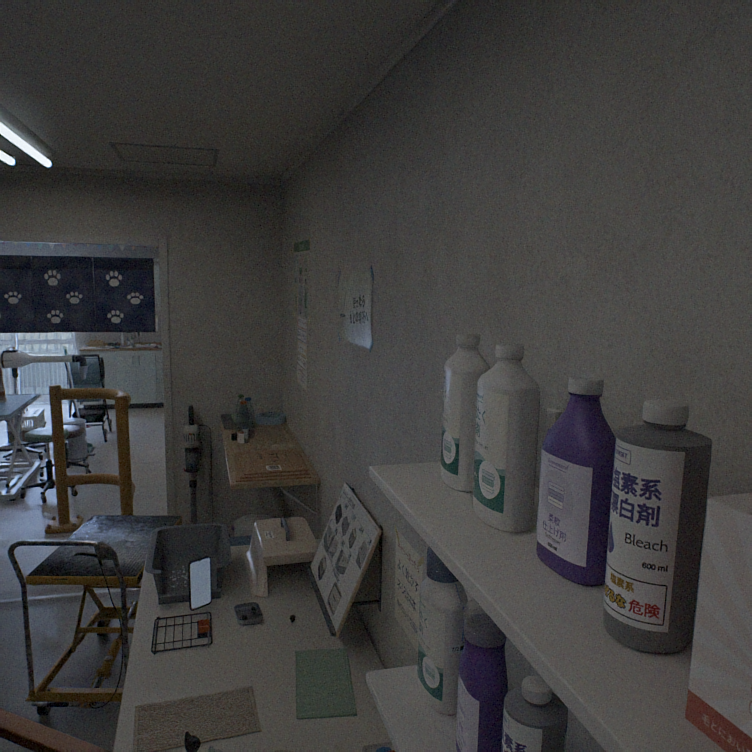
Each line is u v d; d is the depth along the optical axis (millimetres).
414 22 1405
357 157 2006
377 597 1900
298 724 1591
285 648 1916
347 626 2043
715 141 632
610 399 802
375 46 1556
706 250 646
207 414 3832
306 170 2915
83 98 2064
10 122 2339
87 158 3155
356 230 2040
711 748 424
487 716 843
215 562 2470
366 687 1741
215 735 1538
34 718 2767
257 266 3776
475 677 849
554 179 915
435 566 1035
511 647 1077
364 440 2004
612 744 436
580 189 854
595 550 639
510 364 784
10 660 3178
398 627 1702
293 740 1535
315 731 1568
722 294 628
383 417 1791
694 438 515
